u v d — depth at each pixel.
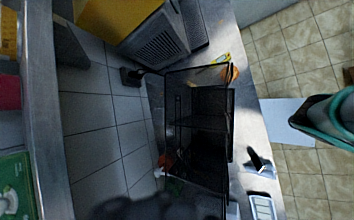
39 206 0.101
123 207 0.051
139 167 0.423
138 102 0.501
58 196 0.108
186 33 0.505
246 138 0.424
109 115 0.359
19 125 0.190
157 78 0.652
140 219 0.050
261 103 0.859
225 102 0.317
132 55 0.426
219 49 0.463
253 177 0.415
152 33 0.336
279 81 1.011
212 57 0.480
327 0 0.818
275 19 1.003
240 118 0.432
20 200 0.114
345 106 0.097
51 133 0.114
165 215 0.058
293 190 0.979
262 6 0.899
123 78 0.422
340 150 0.819
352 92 0.097
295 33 0.935
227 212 0.406
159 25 0.312
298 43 0.929
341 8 0.781
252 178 0.417
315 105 0.161
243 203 0.436
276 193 0.378
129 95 0.460
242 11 0.915
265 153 0.393
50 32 0.131
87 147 0.283
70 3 0.316
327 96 0.161
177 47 0.438
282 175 1.020
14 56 0.144
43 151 0.106
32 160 0.108
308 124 0.170
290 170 0.988
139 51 0.410
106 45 0.407
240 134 0.434
